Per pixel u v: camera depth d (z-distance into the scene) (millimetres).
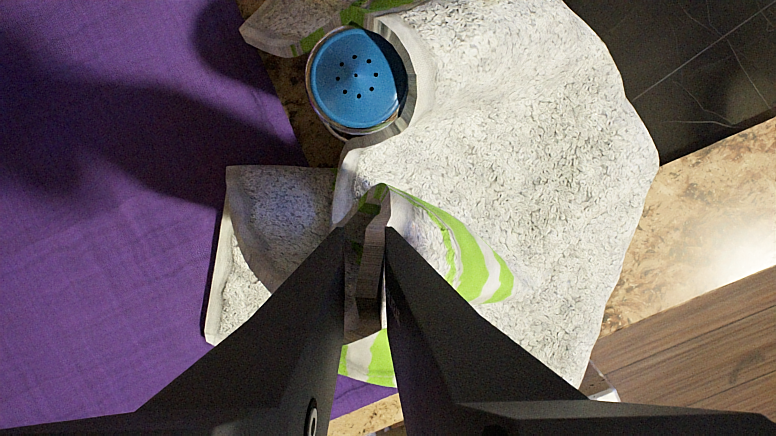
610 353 1225
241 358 81
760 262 261
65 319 265
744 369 1228
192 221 258
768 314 1211
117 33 247
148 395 270
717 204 257
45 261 260
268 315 92
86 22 246
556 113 226
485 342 85
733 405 1239
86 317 265
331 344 106
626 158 224
